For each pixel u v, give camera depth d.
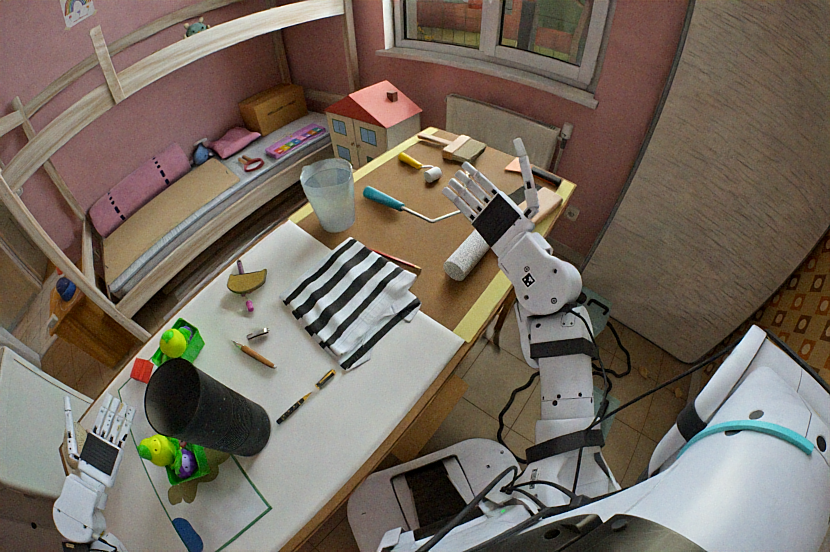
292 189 2.060
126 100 1.153
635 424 1.074
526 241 0.402
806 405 0.052
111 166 1.282
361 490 0.688
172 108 1.486
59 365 1.095
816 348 0.382
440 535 0.109
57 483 0.271
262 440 0.388
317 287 0.589
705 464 0.067
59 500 0.130
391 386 0.477
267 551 0.293
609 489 0.284
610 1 0.724
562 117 1.176
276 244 0.675
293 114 1.959
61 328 0.812
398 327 0.545
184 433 0.241
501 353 1.340
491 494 0.403
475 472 0.721
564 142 1.196
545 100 1.172
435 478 0.668
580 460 0.278
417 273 0.621
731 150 0.624
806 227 0.485
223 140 1.733
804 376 0.078
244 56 1.710
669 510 0.059
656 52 0.709
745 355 0.114
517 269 0.411
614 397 1.169
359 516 0.641
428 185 0.803
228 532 0.299
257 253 0.659
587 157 1.225
